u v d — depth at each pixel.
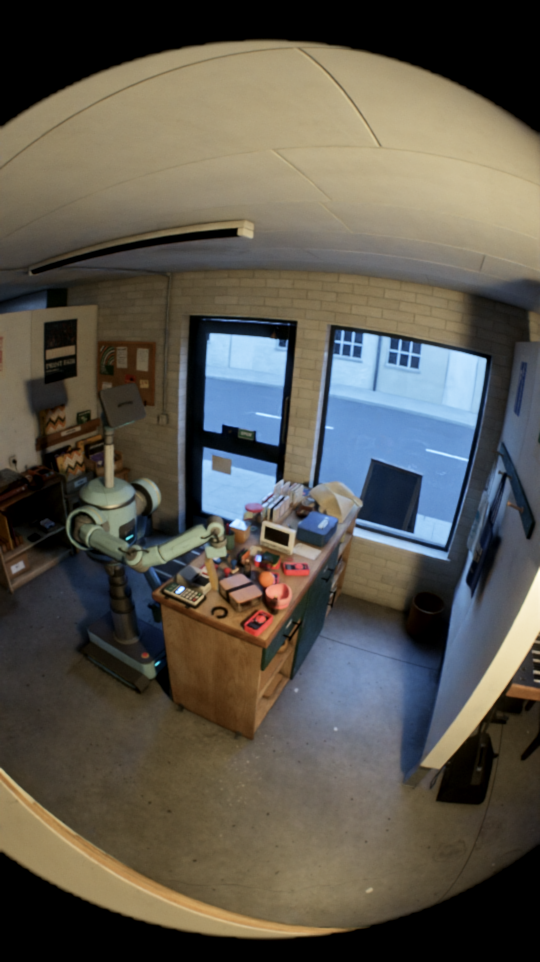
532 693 1.396
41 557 3.306
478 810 1.372
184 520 4.076
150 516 4.085
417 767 1.607
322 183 0.769
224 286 2.943
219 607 1.816
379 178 0.664
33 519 3.442
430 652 2.746
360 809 1.559
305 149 0.561
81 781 1.536
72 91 0.180
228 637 1.754
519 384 1.916
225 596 1.876
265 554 2.163
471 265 1.345
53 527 3.304
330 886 1.043
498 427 2.415
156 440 3.770
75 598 3.010
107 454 1.900
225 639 1.768
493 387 2.343
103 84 0.202
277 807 1.591
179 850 1.250
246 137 0.514
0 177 0.437
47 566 3.287
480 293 2.013
